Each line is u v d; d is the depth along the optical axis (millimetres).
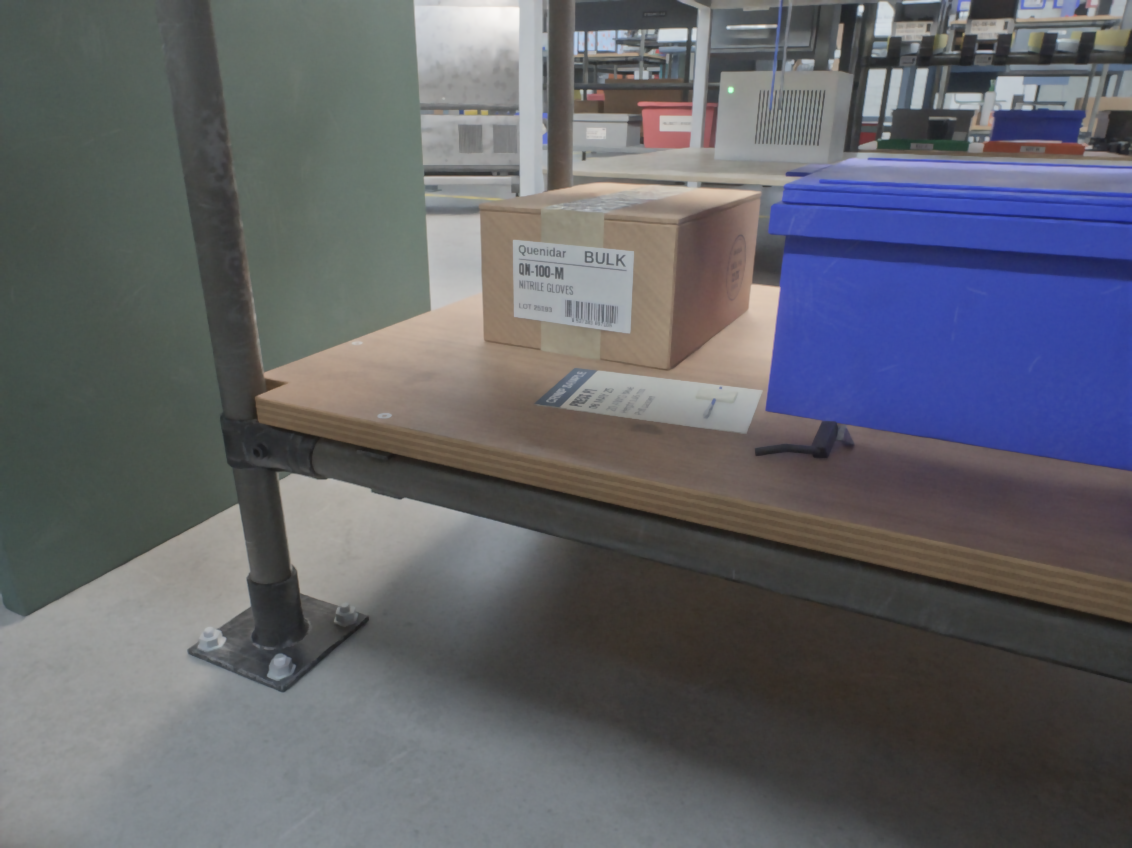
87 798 440
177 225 652
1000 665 553
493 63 2574
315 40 751
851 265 419
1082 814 437
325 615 592
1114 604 307
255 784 451
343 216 828
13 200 535
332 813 433
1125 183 438
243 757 469
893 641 577
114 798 441
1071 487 377
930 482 381
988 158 2312
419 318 664
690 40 3731
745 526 366
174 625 587
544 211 540
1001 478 386
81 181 574
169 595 622
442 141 2653
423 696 519
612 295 537
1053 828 428
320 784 451
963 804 442
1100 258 363
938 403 423
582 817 432
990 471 393
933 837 422
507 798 443
